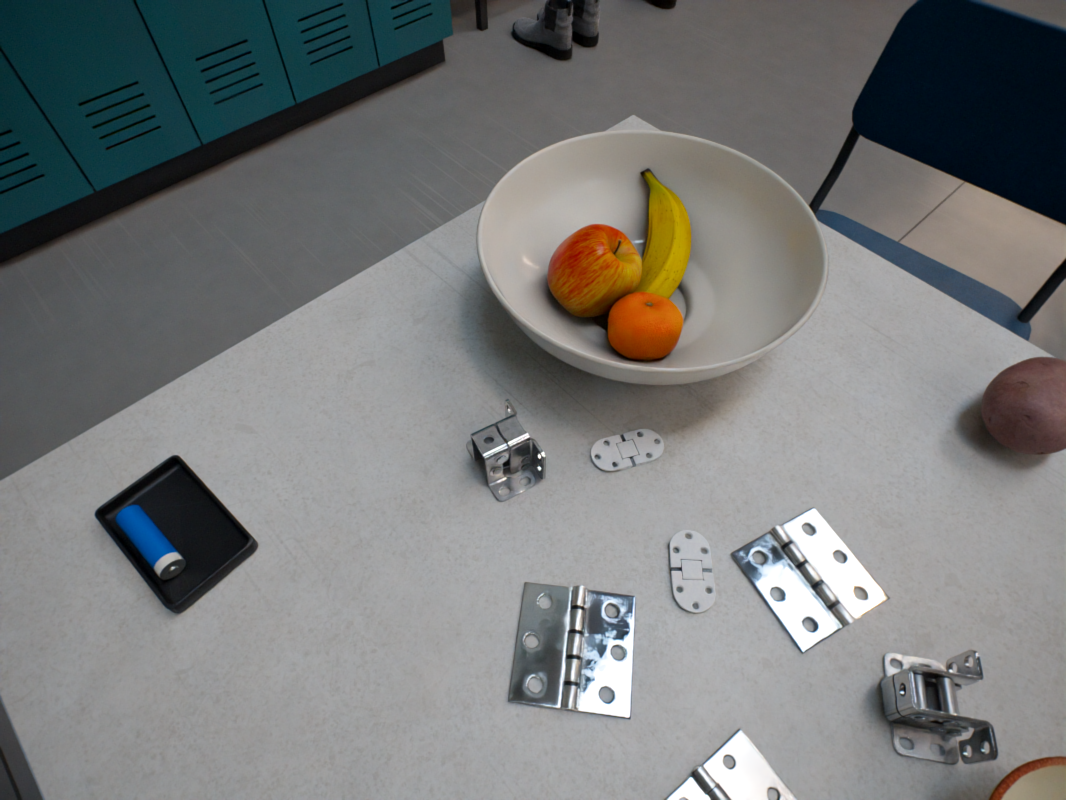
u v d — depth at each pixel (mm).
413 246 666
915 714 389
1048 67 830
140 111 1651
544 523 494
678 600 457
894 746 408
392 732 414
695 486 512
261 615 455
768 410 553
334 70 1944
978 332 603
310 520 495
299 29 1798
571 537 488
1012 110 878
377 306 619
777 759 406
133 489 498
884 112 982
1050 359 517
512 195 590
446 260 654
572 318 584
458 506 502
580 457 527
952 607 460
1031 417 489
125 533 472
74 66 1498
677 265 590
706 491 510
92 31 1481
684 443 535
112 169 1690
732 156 602
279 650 442
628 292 558
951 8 864
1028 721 418
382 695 426
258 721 417
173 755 406
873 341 597
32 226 1689
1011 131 891
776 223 585
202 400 557
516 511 500
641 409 553
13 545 483
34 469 519
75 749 408
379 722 417
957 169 957
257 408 553
